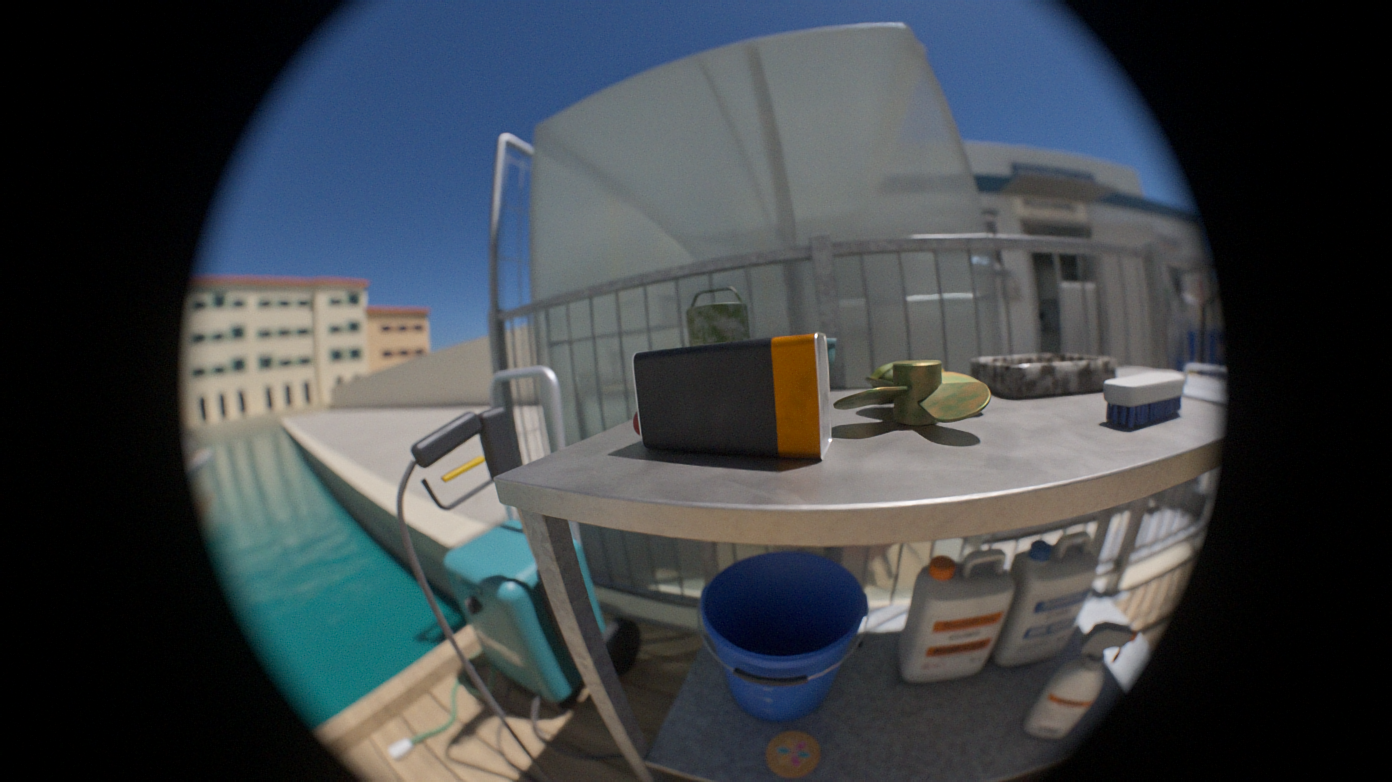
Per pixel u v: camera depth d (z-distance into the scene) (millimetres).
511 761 380
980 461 196
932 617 393
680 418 323
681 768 320
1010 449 200
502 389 1049
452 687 551
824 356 299
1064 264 3891
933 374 306
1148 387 135
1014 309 2246
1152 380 137
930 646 391
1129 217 1445
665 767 322
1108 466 118
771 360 271
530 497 265
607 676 321
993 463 186
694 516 212
